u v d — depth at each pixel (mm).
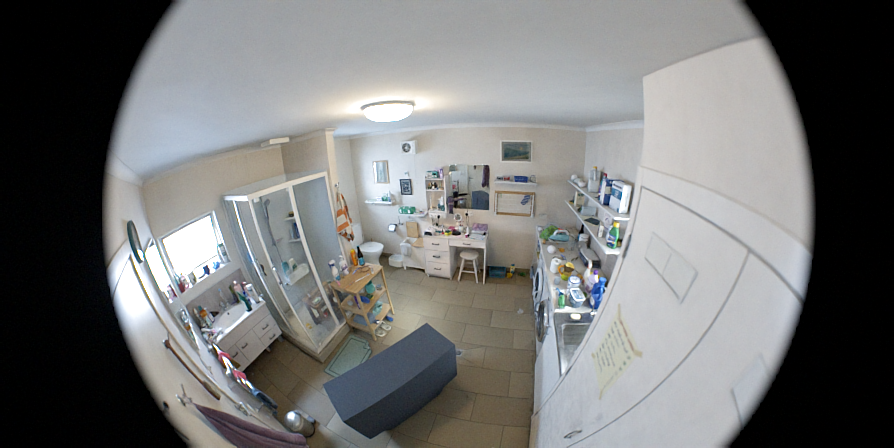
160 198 524
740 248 127
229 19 83
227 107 388
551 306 1657
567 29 292
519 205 3031
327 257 2407
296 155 2000
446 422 1240
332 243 2279
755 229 92
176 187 718
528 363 1798
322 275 2600
